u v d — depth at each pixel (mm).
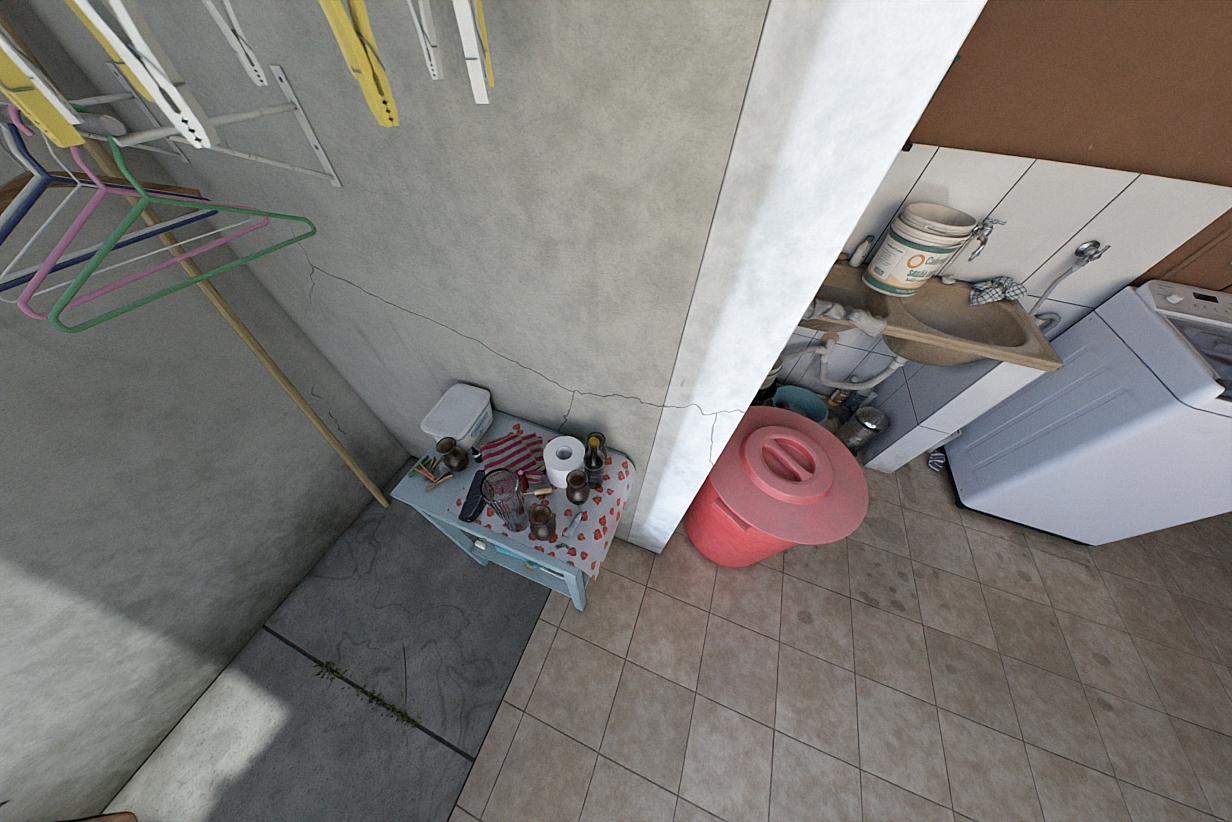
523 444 947
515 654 1280
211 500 1045
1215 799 1027
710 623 1354
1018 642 1316
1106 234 1181
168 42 509
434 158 499
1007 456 1485
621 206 453
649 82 347
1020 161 1136
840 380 2047
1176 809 1016
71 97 618
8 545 705
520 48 364
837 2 266
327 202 647
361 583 1428
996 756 1105
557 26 340
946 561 1516
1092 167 1082
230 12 277
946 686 1227
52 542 764
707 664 1268
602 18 324
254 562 1227
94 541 830
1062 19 911
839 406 2114
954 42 259
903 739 1134
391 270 730
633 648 1297
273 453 1178
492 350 816
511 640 1308
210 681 1197
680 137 373
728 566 1471
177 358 878
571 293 596
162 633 1021
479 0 254
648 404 749
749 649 1299
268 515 1225
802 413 2069
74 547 800
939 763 1095
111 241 426
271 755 1086
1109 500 1312
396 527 1585
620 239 488
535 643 1303
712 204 411
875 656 1286
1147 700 1195
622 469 914
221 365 970
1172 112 948
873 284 1388
